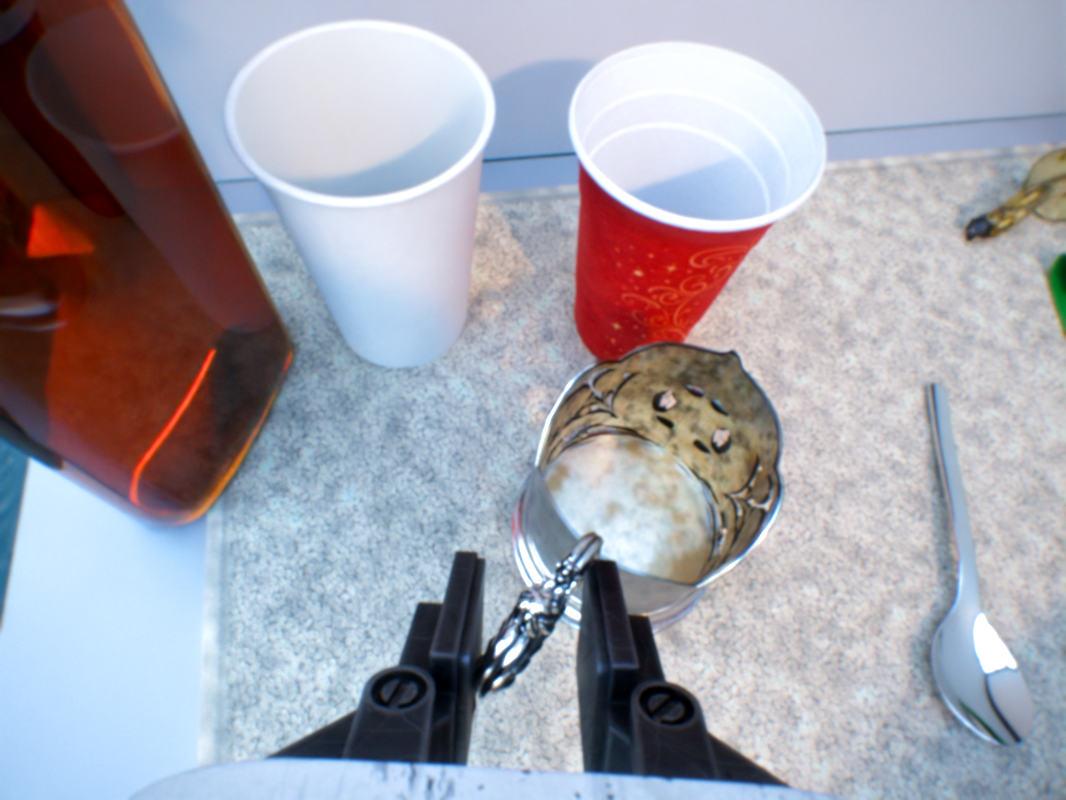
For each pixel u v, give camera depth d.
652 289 0.222
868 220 0.336
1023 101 0.378
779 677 0.231
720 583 0.245
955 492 0.261
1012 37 0.335
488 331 0.289
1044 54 0.349
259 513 0.245
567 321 0.294
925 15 0.314
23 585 0.231
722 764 0.105
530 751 0.215
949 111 0.374
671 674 0.229
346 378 0.273
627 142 0.238
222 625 0.226
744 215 0.239
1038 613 0.248
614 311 0.243
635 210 0.183
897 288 0.317
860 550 0.254
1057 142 0.375
